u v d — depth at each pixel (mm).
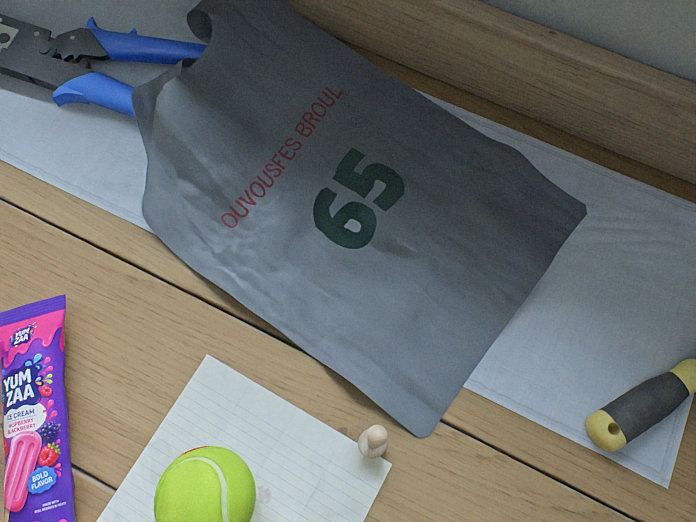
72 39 529
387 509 415
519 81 493
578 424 436
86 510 414
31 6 566
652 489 422
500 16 455
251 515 381
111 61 545
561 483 425
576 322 463
